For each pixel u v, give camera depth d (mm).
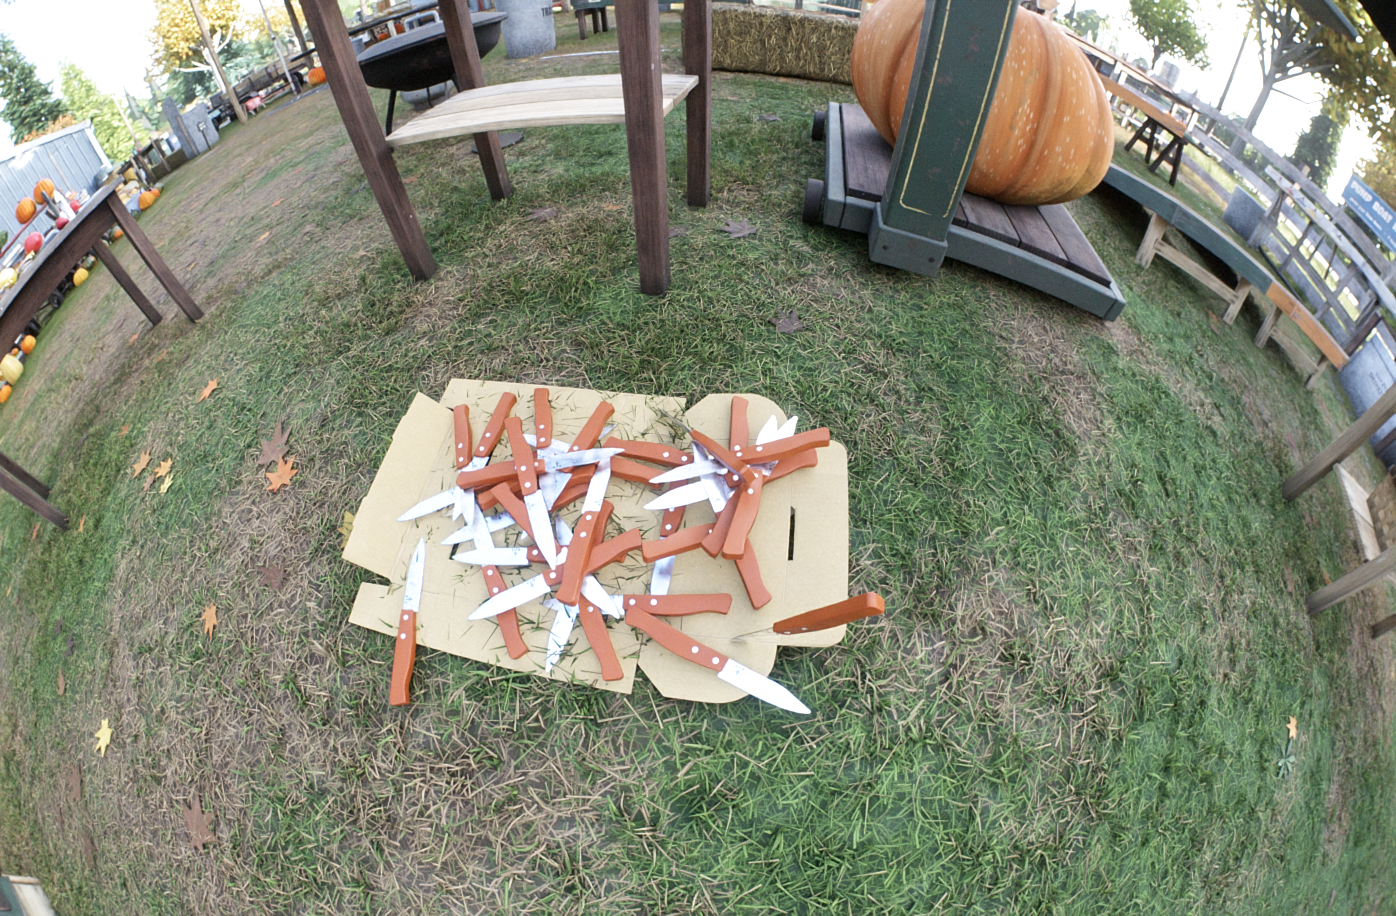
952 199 597
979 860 360
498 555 559
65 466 762
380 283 898
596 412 631
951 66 407
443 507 608
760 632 448
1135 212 1190
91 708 447
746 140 1155
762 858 402
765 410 621
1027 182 645
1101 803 358
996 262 738
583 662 512
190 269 1230
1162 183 1675
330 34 387
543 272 838
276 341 826
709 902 381
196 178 2566
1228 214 1571
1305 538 457
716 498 552
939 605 509
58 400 967
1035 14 403
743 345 717
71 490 719
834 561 506
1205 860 258
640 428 657
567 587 491
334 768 442
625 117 512
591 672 504
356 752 458
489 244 923
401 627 520
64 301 1974
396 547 575
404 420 616
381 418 697
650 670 499
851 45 1402
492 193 1026
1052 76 443
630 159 571
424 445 632
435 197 1096
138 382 889
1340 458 312
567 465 591
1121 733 397
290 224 1200
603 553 529
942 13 340
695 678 483
